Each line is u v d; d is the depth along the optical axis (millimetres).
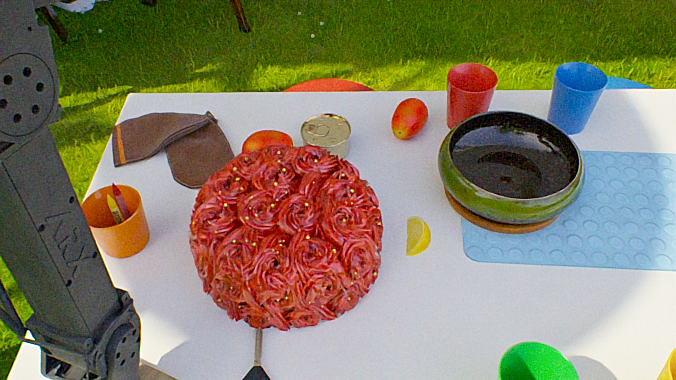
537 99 916
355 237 629
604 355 624
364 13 2119
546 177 773
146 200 791
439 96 927
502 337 641
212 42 2015
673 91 922
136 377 572
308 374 617
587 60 1884
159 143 836
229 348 640
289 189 681
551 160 786
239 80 1864
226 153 838
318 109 913
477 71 846
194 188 800
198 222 651
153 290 693
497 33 2010
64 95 1819
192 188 801
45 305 460
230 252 617
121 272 712
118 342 501
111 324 499
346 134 818
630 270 696
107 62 1949
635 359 620
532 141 807
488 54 1904
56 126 1733
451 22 2064
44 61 345
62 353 503
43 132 379
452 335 644
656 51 1916
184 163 825
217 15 2134
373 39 1981
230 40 2021
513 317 657
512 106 906
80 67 1934
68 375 540
